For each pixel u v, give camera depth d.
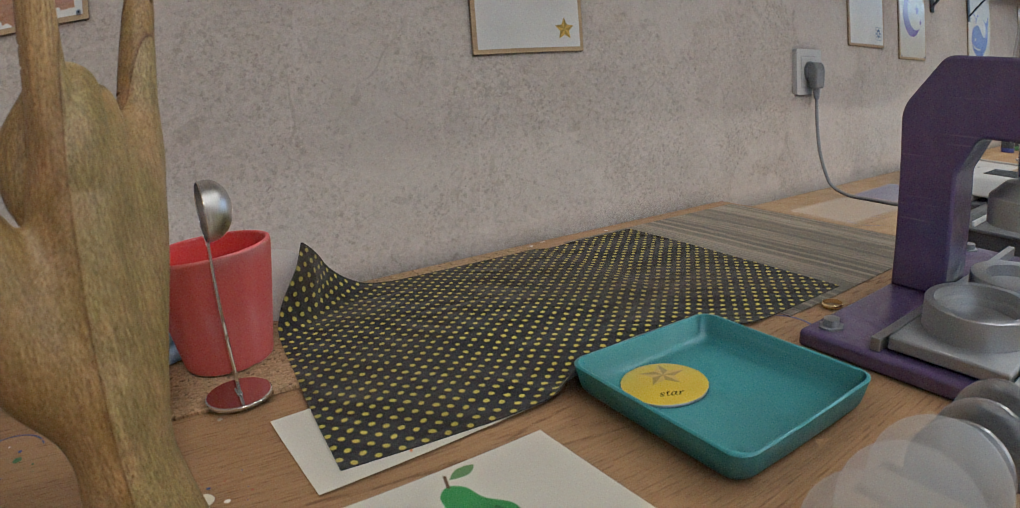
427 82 0.682
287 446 0.352
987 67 0.380
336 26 0.616
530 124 0.762
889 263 0.591
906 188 0.467
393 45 0.653
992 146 1.648
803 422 0.300
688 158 0.915
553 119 0.778
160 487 0.226
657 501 0.287
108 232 0.213
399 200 0.695
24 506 0.280
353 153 0.656
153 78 0.261
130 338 0.221
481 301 0.573
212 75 0.561
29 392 0.178
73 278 0.198
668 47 0.853
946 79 0.413
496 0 0.699
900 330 0.381
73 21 0.475
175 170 0.562
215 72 0.562
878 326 0.419
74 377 0.195
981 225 0.638
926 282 0.465
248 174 0.602
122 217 0.224
